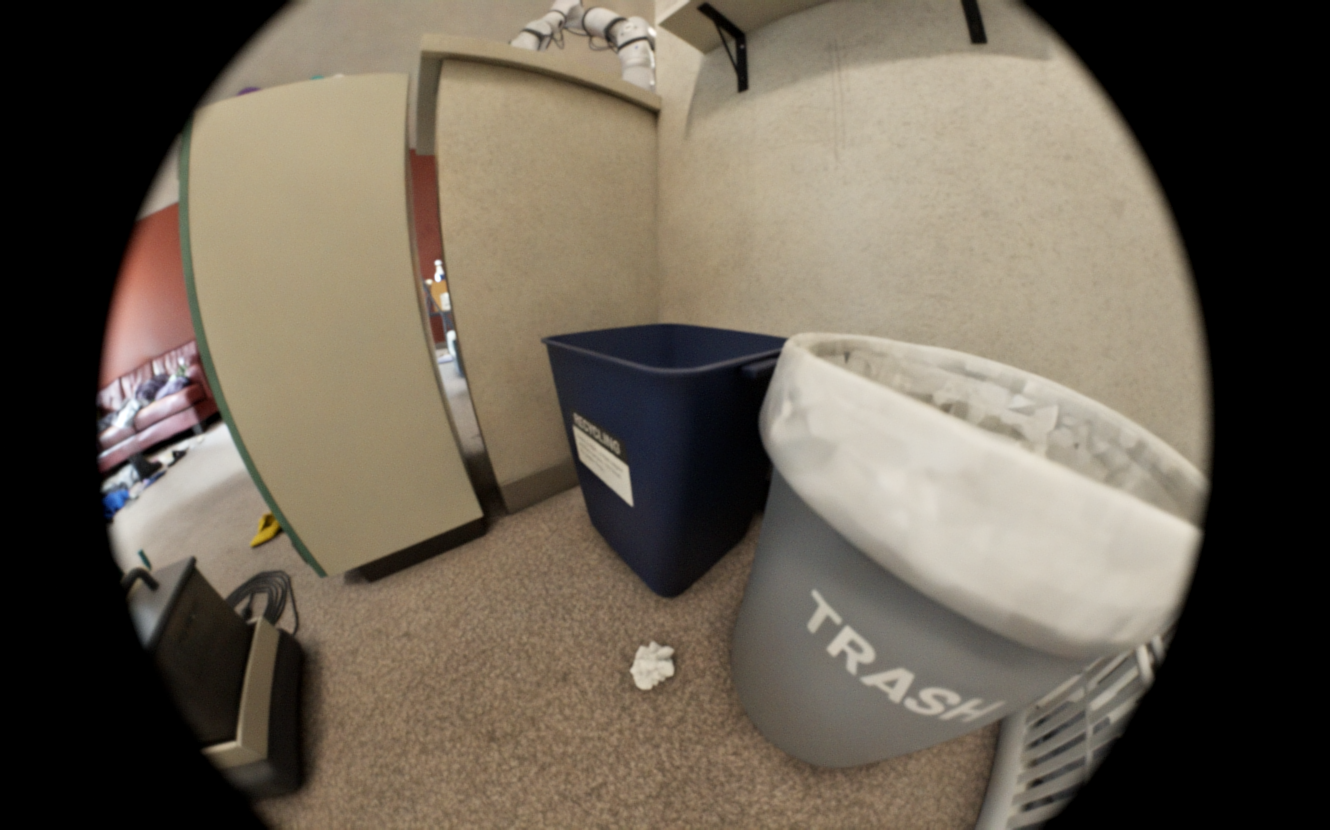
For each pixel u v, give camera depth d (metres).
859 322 0.358
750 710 0.247
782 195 0.374
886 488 0.088
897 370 0.278
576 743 0.228
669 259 0.602
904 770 0.148
